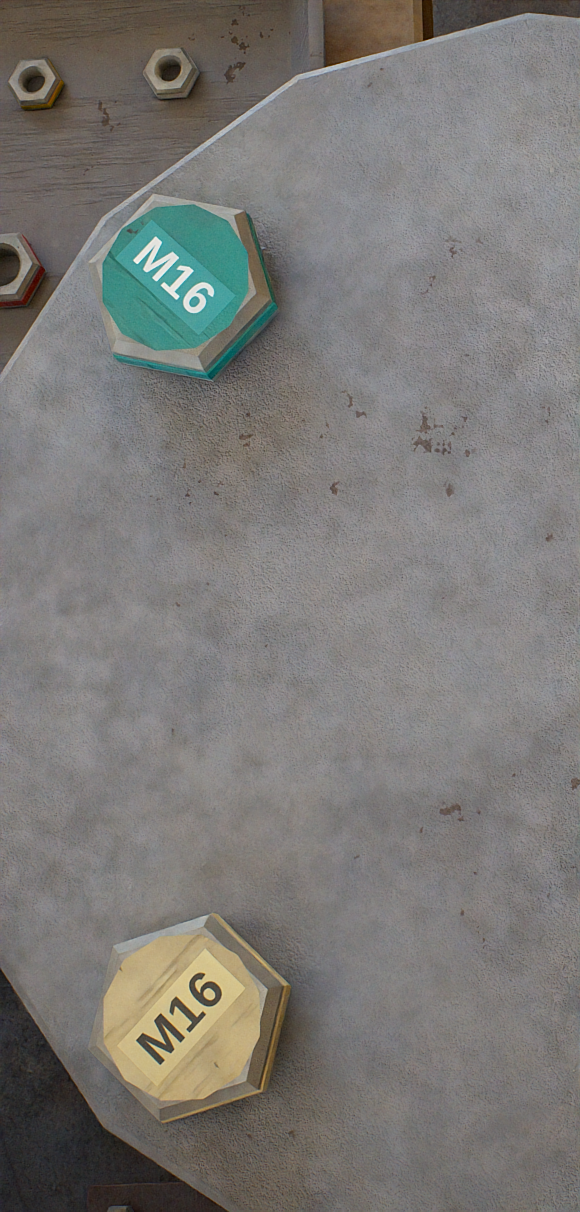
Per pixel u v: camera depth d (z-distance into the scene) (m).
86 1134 1.362
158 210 0.356
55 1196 1.356
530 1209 0.330
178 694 0.351
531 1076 0.334
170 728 0.350
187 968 0.331
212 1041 0.328
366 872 0.342
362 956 0.340
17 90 0.886
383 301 0.361
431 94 0.368
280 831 0.345
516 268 0.360
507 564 0.350
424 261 0.362
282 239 0.365
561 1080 0.333
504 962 0.337
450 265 0.361
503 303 0.359
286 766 0.347
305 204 0.366
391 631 0.350
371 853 0.343
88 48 0.896
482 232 0.362
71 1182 1.357
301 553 0.354
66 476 0.360
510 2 1.493
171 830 0.346
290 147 0.368
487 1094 0.334
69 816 0.348
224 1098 0.328
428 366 0.358
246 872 0.344
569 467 0.353
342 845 0.343
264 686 0.350
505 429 0.355
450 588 0.350
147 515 0.357
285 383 0.360
